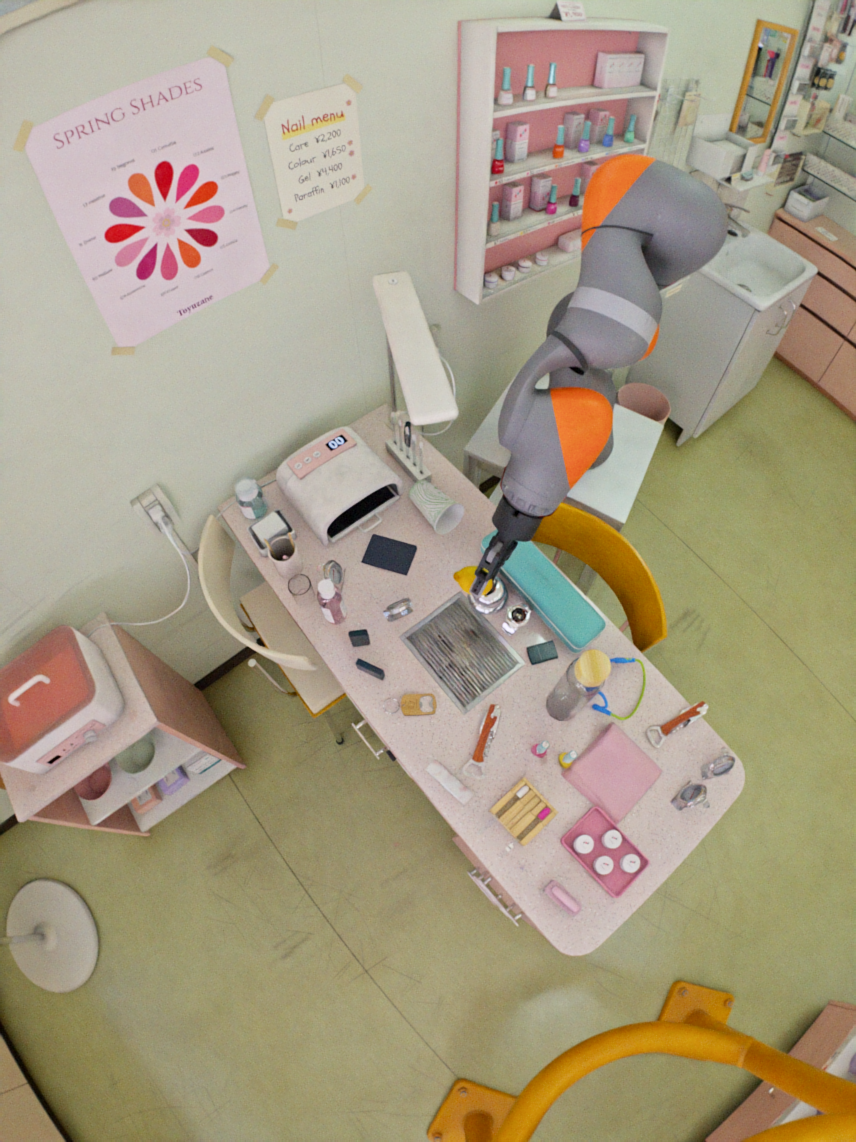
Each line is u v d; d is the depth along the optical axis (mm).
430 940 1399
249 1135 1078
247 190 744
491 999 1305
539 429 754
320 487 1140
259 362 1030
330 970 1357
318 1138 1084
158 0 435
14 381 708
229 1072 1184
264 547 1173
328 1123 1112
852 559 1948
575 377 1165
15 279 602
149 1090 1128
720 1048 890
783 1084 691
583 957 1350
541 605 1045
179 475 1097
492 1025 1265
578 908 786
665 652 1802
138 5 426
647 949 1344
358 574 1145
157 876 1483
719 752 937
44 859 1484
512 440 784
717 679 1744
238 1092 1152
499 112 806
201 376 962
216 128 633
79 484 933
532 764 950
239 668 1821
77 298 692
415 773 950
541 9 734
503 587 1079
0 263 570
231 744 1672
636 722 977
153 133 582
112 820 1366
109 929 1388
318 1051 1232
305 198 819
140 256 713
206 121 615
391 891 1473
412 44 688
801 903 1350
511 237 1082
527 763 951
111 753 1044
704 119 1241
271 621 1410
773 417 2333
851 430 2304
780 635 1807
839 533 2011
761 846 1460
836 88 1501
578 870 855
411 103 784
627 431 1433
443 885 1478
